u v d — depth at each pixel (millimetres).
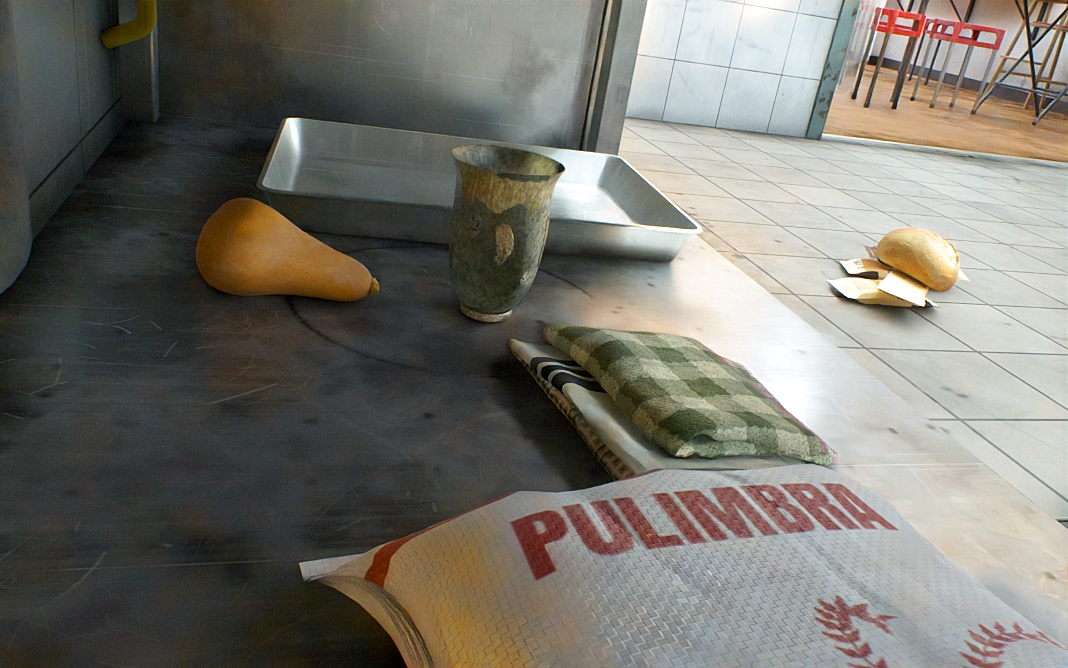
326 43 1073
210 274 563
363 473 426
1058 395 1180
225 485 400
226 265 555
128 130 952
